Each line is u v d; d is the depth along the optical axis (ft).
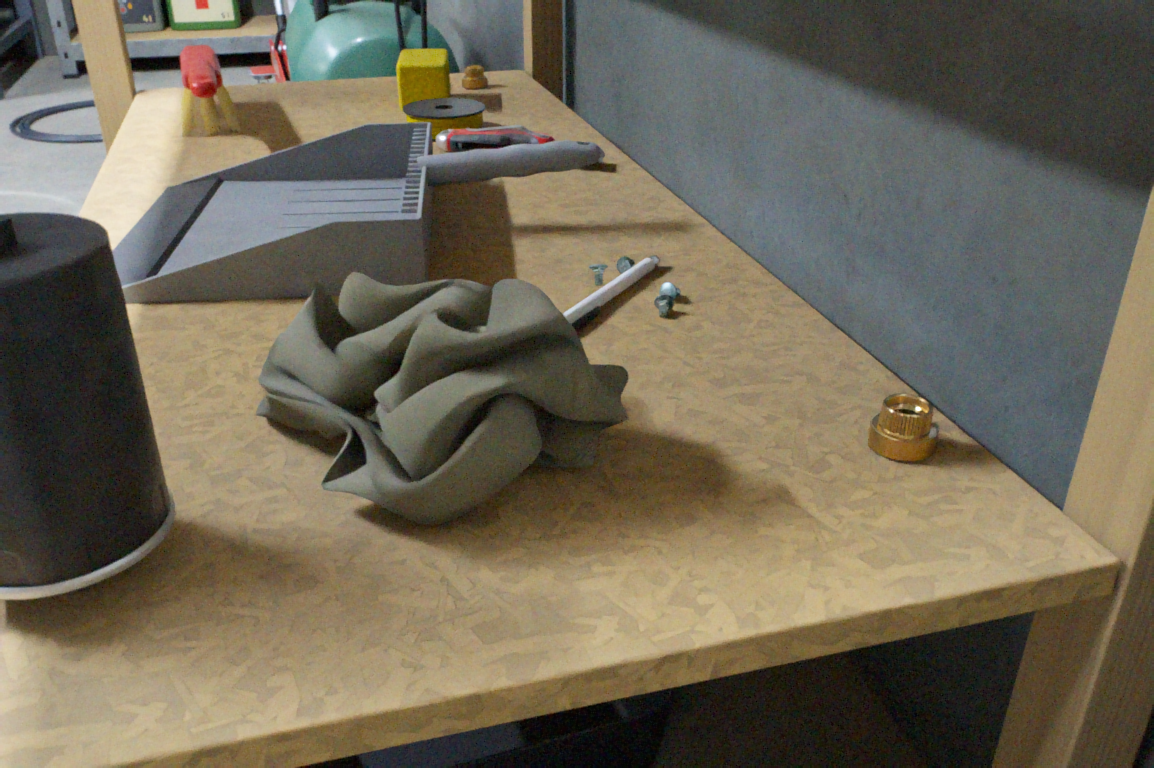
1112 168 1.449
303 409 1.418
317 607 1.200
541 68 4.035
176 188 2.659
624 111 3.517
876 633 1.216
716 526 1.345
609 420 1.374
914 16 1.853
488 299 1.556
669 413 1.615
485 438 1.260
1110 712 1.420
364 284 1.549
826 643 1.199
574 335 1.317
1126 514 1.279
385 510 1.377
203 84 2.733
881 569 1.265
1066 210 1.547
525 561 1.278
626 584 1.239
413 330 1.526
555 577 1.250
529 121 3.351
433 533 1.330
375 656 1.127
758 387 1.694
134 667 1.112
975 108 1.721
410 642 1.147
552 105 3.561
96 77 3.615
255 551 1.296
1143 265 1.203
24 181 5.886
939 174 1.841
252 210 2.477
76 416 1.074
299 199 2.558
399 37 4.623
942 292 1.877
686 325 1.914
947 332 1.878
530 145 2.338
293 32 5.332
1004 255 1.697
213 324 1.915
